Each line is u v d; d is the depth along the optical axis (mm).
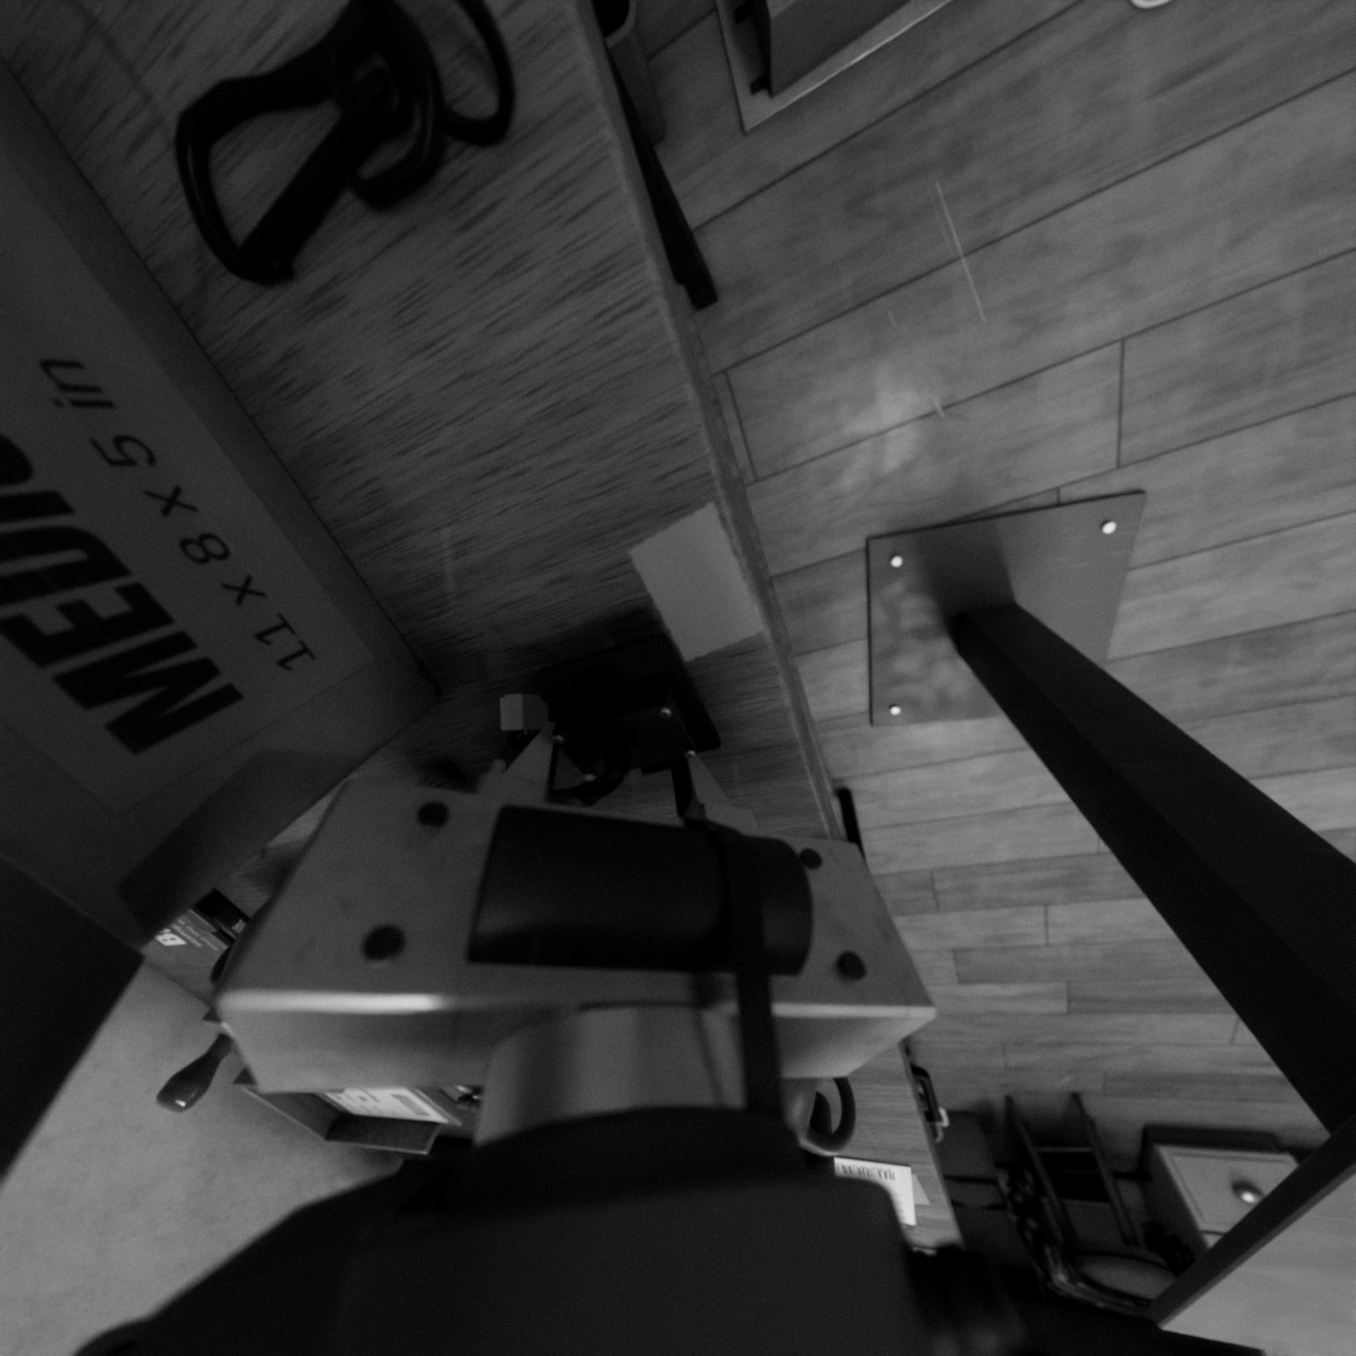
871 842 1353
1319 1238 238
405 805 104
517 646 179
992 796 1203
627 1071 75
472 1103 413
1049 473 838
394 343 134
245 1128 468
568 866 89
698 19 646
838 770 1244
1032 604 942
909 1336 53
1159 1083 1702
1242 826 441
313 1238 62
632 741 151
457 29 101
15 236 111
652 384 128
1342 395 724
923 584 958
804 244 742
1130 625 942
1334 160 615
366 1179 553
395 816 101
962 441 836
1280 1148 1781
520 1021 84
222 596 132
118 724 108
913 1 605
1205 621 915
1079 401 781
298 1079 90
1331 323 688
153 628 117
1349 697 940
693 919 93
